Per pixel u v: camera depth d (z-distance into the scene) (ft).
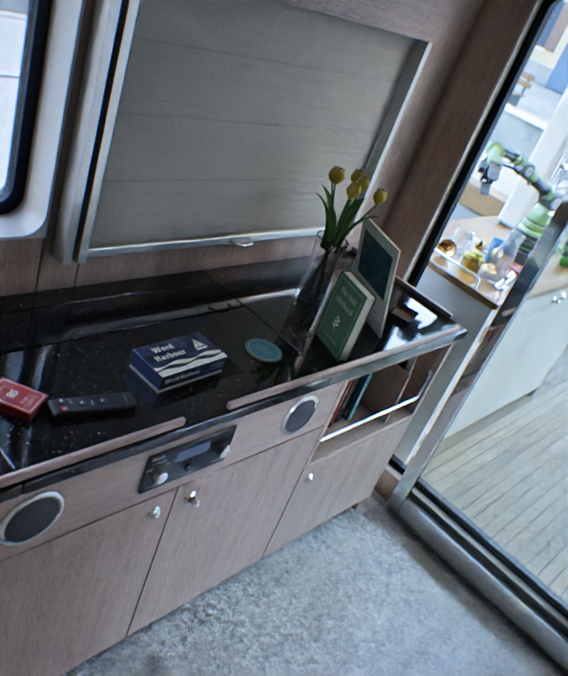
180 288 5.929
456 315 8.570
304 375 5.446
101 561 4.832
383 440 7.603
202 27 4.768
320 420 6.056
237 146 5.662
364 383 6.990
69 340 4.825
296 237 7.117
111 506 4.497
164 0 4.447
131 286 5.684
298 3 5.017
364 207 7.689
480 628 7.724
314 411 5.816
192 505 5.136
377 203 6.061
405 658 7.051
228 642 6.527
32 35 4.358
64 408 4.129
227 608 6.833
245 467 5.558
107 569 4.961
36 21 4.309
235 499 5.790
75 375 4.517
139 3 4.340
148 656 6.146
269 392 5.004
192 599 6.784
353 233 7.853
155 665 6.099
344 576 7.686
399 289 7.521
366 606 7.440
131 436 4.133
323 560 7.778
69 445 3.986
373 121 6.771
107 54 4.252
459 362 8.663
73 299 5.241
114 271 5.613
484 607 8.010
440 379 8.892
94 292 5.421
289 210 6.650
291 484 6.472
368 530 8.425
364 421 6.914
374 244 6.246
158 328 5.303
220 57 5.018
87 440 4.067
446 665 7.150
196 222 5.845
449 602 7.892
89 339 4.892
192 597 6.415
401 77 6.699
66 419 4.153
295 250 7.243
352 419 7.304
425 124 7.555
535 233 9.565
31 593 4.445
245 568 7.317
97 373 4.609
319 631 6.972
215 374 5.053
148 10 4.411
